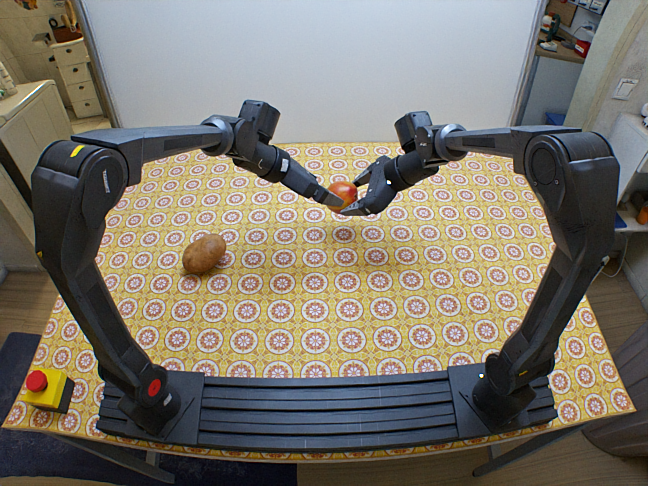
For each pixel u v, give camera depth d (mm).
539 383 558
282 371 636
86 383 595
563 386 586
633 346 1010
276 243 840
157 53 873
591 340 646
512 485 1128
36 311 1653
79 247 292
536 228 868
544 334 374
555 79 1966
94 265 325
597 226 292
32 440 1203
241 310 722
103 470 1154
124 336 389
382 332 688
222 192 961
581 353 628
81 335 666
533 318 385
